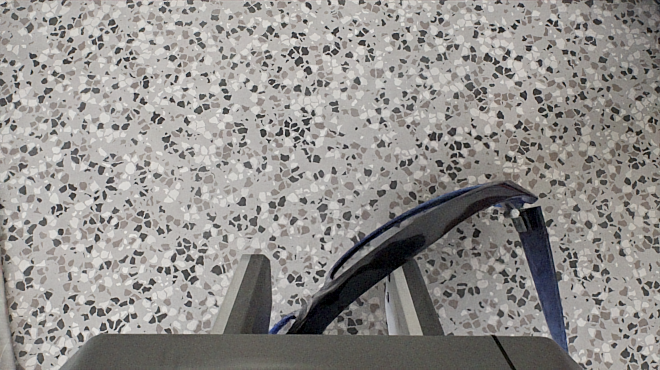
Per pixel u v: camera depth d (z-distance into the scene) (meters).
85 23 0.216
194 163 0.206
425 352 0.097
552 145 0.212
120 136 0.207
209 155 0.207
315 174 0.207
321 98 0.213
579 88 0.217
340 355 0.096
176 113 0.210
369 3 0.222
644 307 0.201
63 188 0.203
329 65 0.216
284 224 0.203
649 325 0.200
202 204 0.203
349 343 0.099
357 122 0.212
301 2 0.221
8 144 0.205
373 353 0.097
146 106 0.210
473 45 0.220
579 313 0.200
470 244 0.204
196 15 0.218
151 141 0.207
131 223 0.201
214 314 0.196
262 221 0.203
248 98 0.212
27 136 0.206
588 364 0.197
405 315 0.128
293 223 0.203
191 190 0.204
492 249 0.204
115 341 0.100
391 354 0.096
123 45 0.214
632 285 0.203
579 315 0.200
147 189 0.204
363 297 0.199
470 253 0.203
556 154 0.212
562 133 0.213
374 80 0.215
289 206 0.204
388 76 0.216
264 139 0.209
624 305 0.201
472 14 0.222
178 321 0.195
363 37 0.219
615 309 0.201
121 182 0.204
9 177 0.203
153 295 0.196
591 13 0.224
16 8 0.216
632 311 0.201
